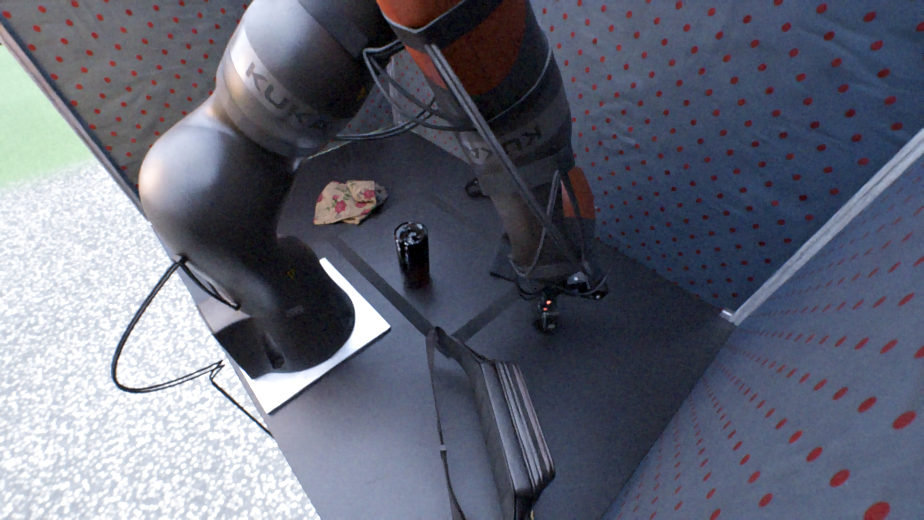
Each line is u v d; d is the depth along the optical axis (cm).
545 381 72.8
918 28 45.6
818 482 18.8
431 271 91.9
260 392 70.4
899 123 50.6
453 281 89.8
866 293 31.3
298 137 40.7
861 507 15.2
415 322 82.0
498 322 81.9
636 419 67.9
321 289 69.5
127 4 78.0
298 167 53.2
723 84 62.6
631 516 43.9
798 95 56.5
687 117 69.1
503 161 29.0
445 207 108.4
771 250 70.1
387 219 104.9
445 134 124.6
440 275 91.0
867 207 54.7
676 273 87.4
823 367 28.0
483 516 58.1
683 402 69.6
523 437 53.4
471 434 66.2
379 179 117.7
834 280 42.2
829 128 55.9
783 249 68.6
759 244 71.1
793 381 31.1
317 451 64.4
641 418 68.0
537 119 38.6
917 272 26.0
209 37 90.1
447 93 35.2
